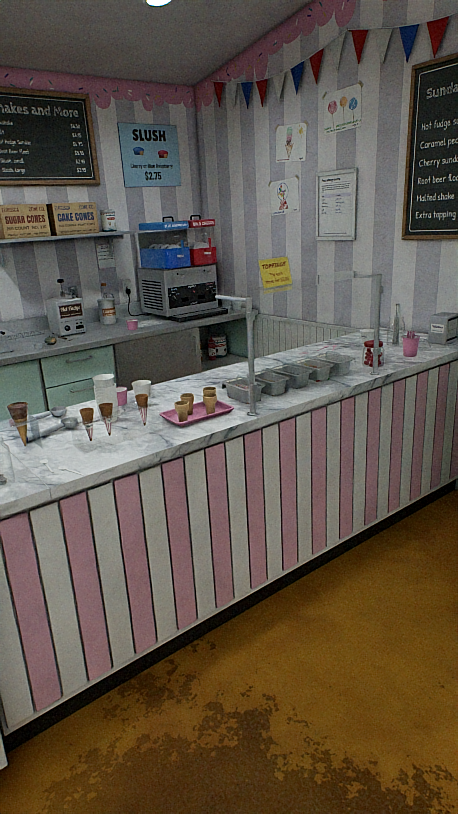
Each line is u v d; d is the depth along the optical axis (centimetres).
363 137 323.5
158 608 204.5
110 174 406.1
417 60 288.7
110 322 409.8
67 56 349.1
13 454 188.1
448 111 281.3
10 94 355.5
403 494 289.5
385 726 185.5
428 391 281.2
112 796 169.0
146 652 207.5
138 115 408.9
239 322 450.9
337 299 367.6
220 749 180.9
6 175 364.2
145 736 186.9
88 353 358.5
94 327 401.6
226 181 426.7
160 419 211.9
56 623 179.5
